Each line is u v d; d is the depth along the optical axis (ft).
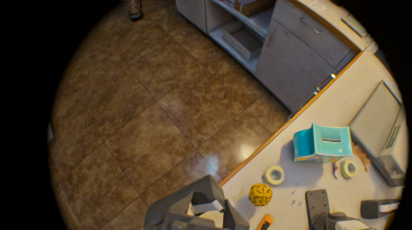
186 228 0.563
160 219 0.875
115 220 3.942
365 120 1.665
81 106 4.738
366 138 1.605
